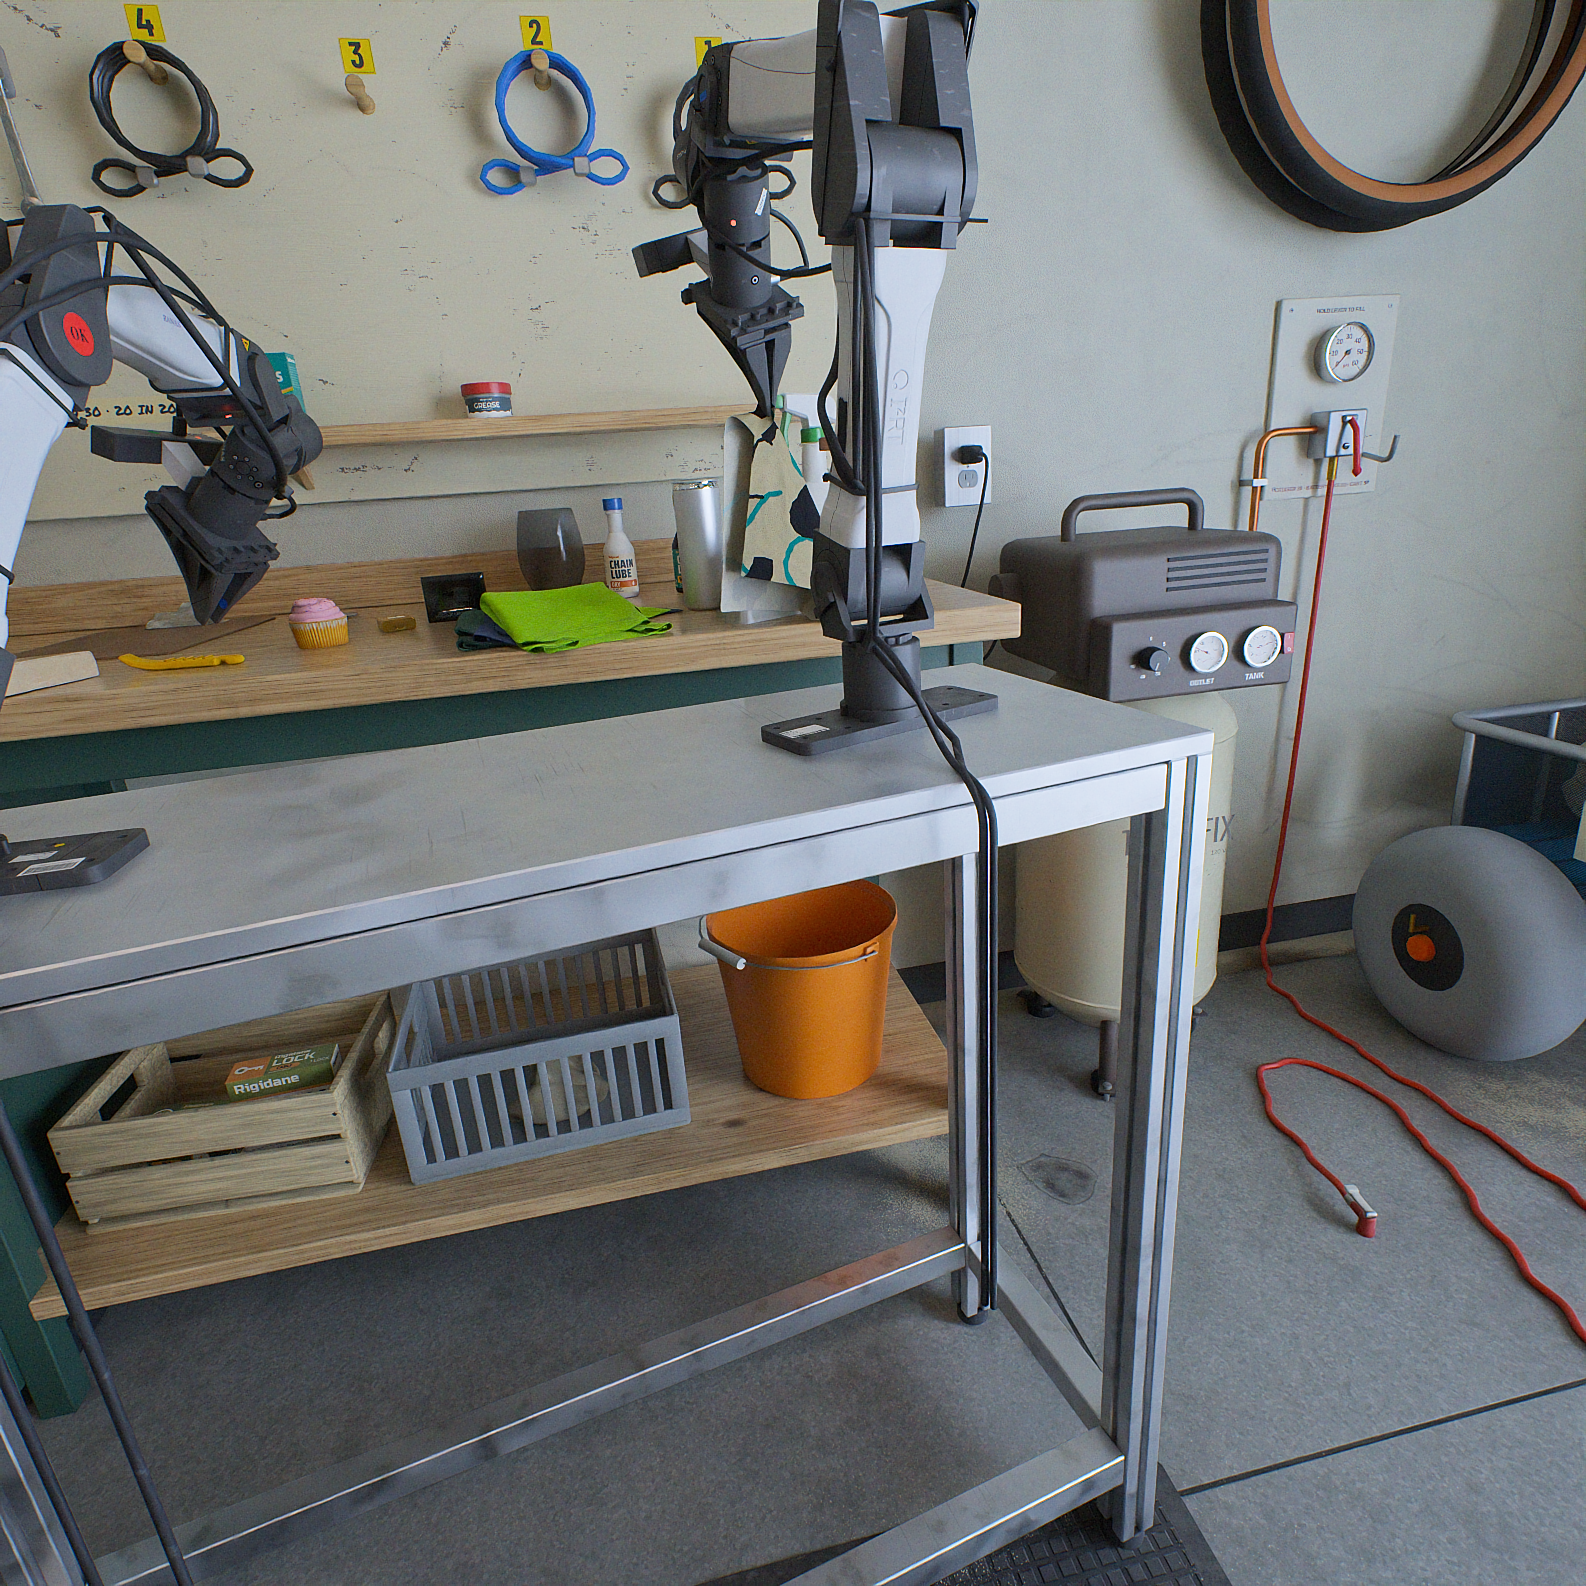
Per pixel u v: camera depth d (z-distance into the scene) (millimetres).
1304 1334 1174
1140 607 1360
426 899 502
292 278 1335
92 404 1331
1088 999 1583
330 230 1328
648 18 1330
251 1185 1234
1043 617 1447
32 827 648
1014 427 1632
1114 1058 1618
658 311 1444
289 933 480
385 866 536
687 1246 1369
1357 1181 1408
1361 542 1843
